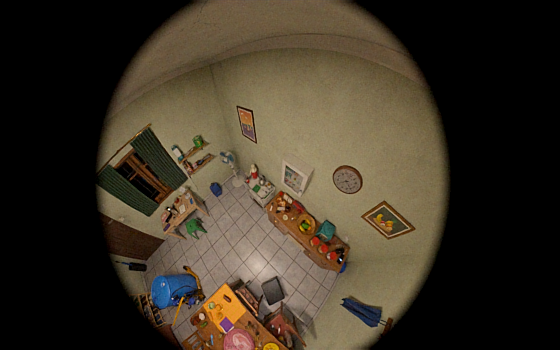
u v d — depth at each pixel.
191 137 1.743
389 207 0.644
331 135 0.787
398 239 0.673
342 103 0.583
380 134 0.498
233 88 1.274
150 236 1.653
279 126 1.153
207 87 1.482
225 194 2.933
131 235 1.182
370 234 0.967
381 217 0.756
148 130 1.011
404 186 0.492
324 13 0.160
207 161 2.120
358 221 1.032
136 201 1.171
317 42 0.417
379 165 0.598
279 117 1.073
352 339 0.508
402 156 0.436
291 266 1.947
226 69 1.110
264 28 0.340
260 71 0.848
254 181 2.247
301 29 0.337
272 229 2.405
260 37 0.510
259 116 1.283
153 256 1.774
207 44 0.421
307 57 0.534
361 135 0.604
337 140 0.772
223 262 1.971
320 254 1.392
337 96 0.578
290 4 0.144
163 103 1.064
